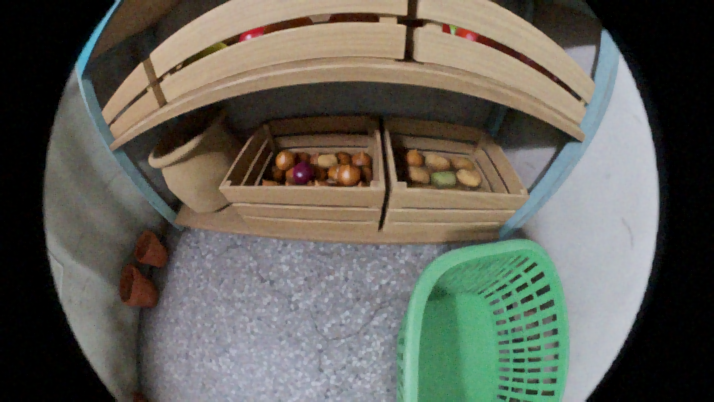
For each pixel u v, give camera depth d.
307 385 0.296
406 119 0.509
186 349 0.296
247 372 0.299
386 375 0.312
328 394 0.283
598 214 0.132
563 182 0.242
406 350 0.177
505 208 0.363
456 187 0.488
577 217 0.196
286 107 0.529
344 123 0.535
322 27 0.137
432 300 0.409
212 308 0.399
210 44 0.130
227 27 0.119
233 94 0.174
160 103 0.181
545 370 0.132
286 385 0.291
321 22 0.322
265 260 0.504
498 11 0.082
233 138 0.490
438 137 0.586
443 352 0.330
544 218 0.309
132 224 0.375
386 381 0.302
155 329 0.299
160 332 0.299
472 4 0.089
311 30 0.139
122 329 0.181
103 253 0.208
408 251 0.514
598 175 0.130
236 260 0.500
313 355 0.349
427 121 0.505
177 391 0.176
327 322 0.403
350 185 0.499
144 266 0.410
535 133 0.324
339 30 0.140
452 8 0.101
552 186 0.250
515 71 0.135
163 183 0.550
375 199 0.364
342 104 0.521
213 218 0.511
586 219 0.167
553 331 0.179
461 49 0.138
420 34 0.135
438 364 0.312
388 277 0.471
